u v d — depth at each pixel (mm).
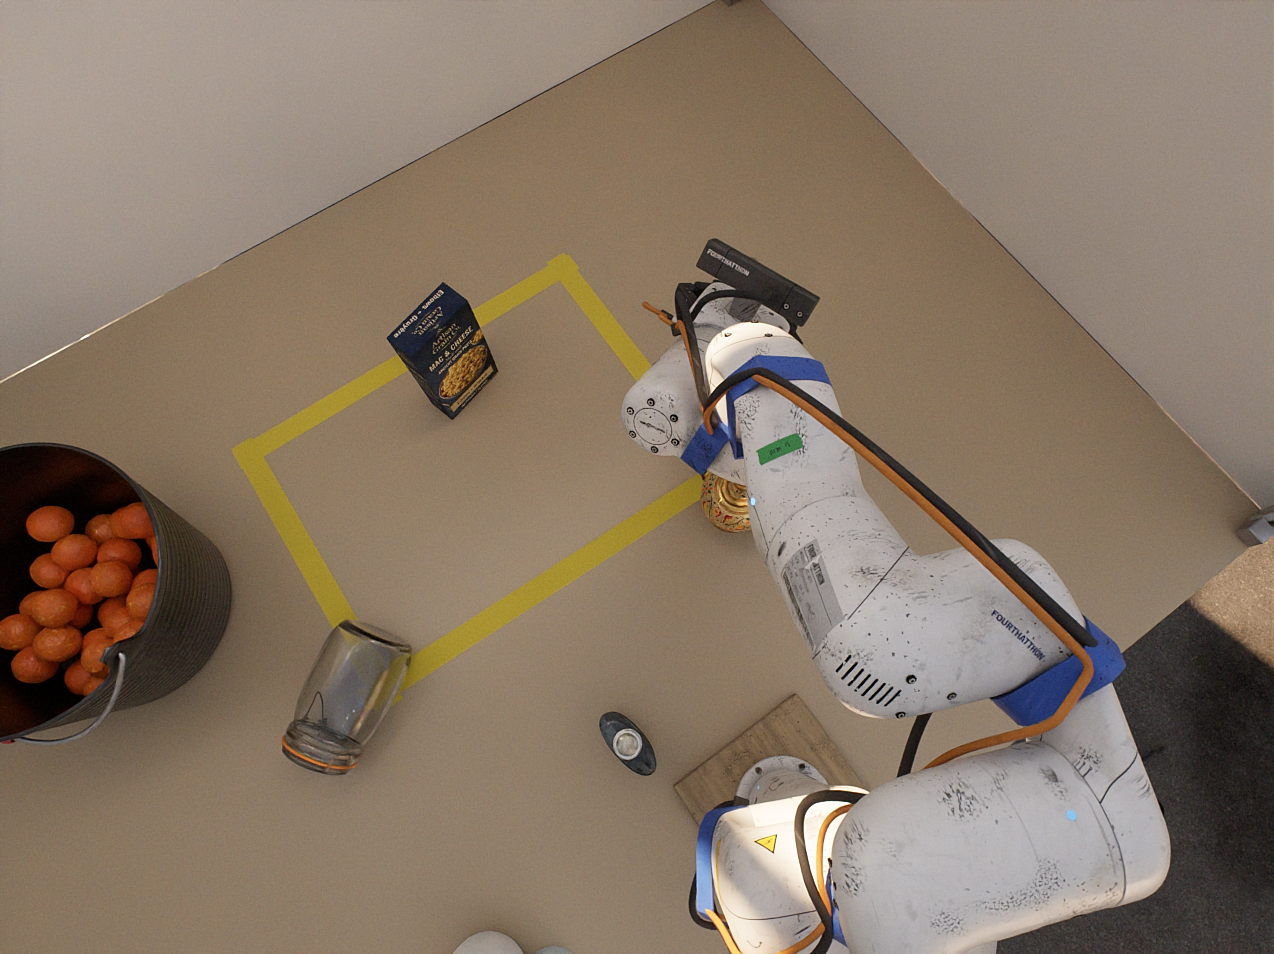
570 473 1065
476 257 1178
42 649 892
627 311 1147
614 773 940
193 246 1118
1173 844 1615
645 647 989
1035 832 358
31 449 846
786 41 1316
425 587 1014
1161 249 957
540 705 966
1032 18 930
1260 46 745
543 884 902
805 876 488
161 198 1025
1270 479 1009
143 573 942
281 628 998
